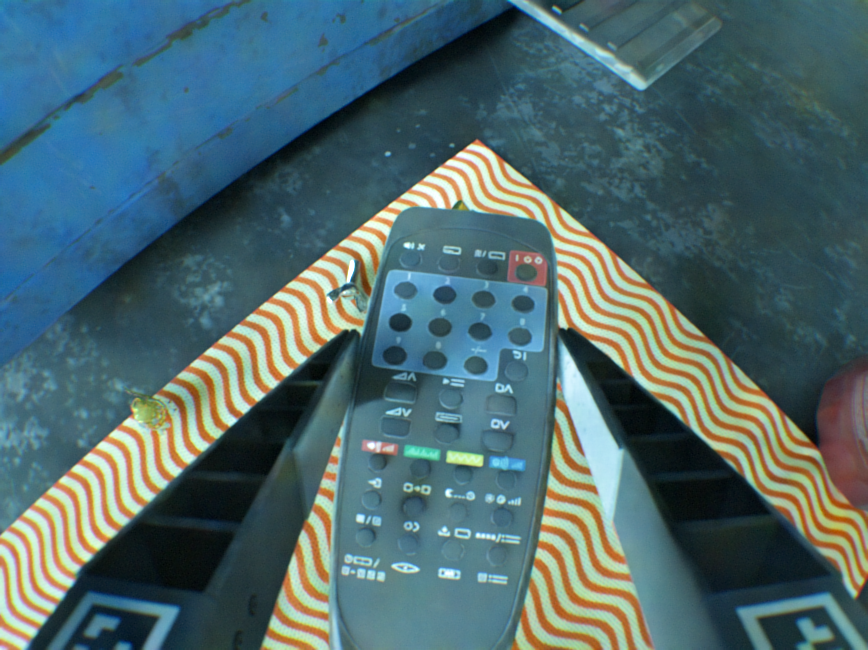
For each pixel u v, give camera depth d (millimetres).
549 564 248
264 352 280
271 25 229
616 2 265
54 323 279
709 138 360
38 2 139
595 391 130
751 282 317
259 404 127
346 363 158
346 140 337
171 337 281
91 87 184
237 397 270
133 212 248
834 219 344
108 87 189
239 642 73
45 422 258
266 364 277
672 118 365
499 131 347
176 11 183
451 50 374
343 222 314
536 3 261
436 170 329
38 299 234
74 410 262
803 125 379
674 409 281
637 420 122
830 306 315
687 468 109
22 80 153
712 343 299
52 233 216
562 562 249
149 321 284
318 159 330
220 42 215
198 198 279
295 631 230
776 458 273
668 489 94
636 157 347
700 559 81
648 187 338
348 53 284
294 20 236
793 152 365
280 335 284
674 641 72
